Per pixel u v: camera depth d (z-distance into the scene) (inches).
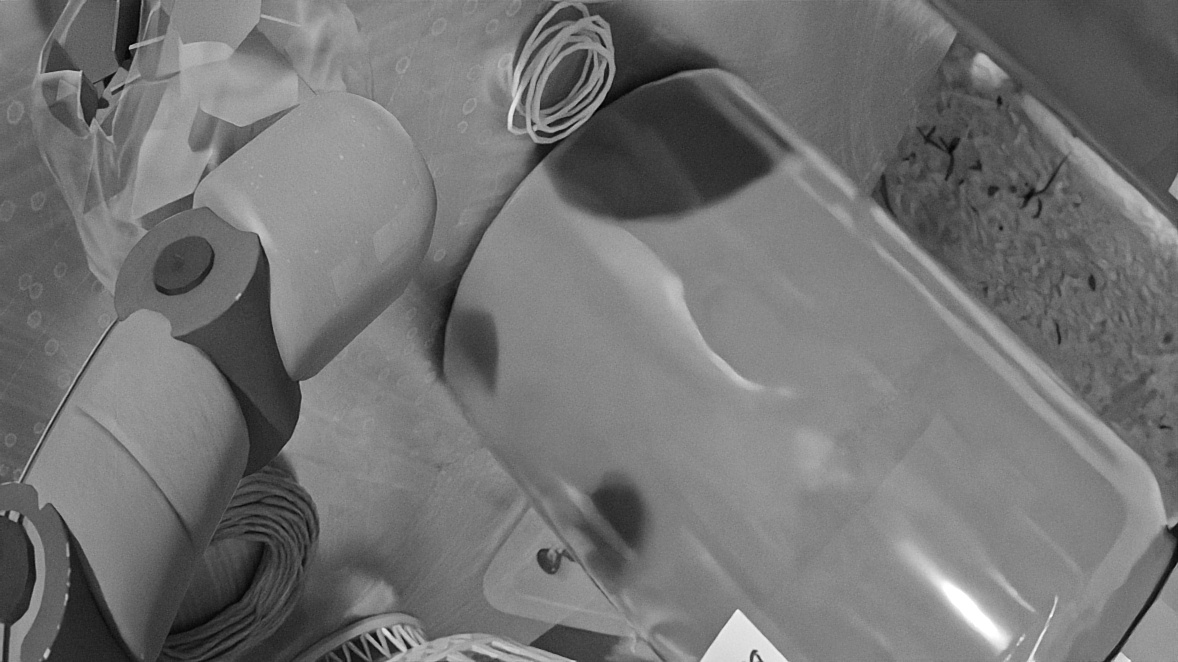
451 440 15.09
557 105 11.86
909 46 19.87
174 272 2.63
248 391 2.77
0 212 5.46
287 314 2.91
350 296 3.18
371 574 15.39
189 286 2.61
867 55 18.60
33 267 6.14
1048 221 27.44
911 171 29.43
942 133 28.50
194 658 10.90
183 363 2.45
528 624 23.99
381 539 15.00
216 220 2.86
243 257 2.76
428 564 17.07
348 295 3.17
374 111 3.38
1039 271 28.03
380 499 14.24
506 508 18.48
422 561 16.78
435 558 17.17
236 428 2.63
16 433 6.60
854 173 22.05
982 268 29.03
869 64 18.93
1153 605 10.84
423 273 11.91
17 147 5.39
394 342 12.23
